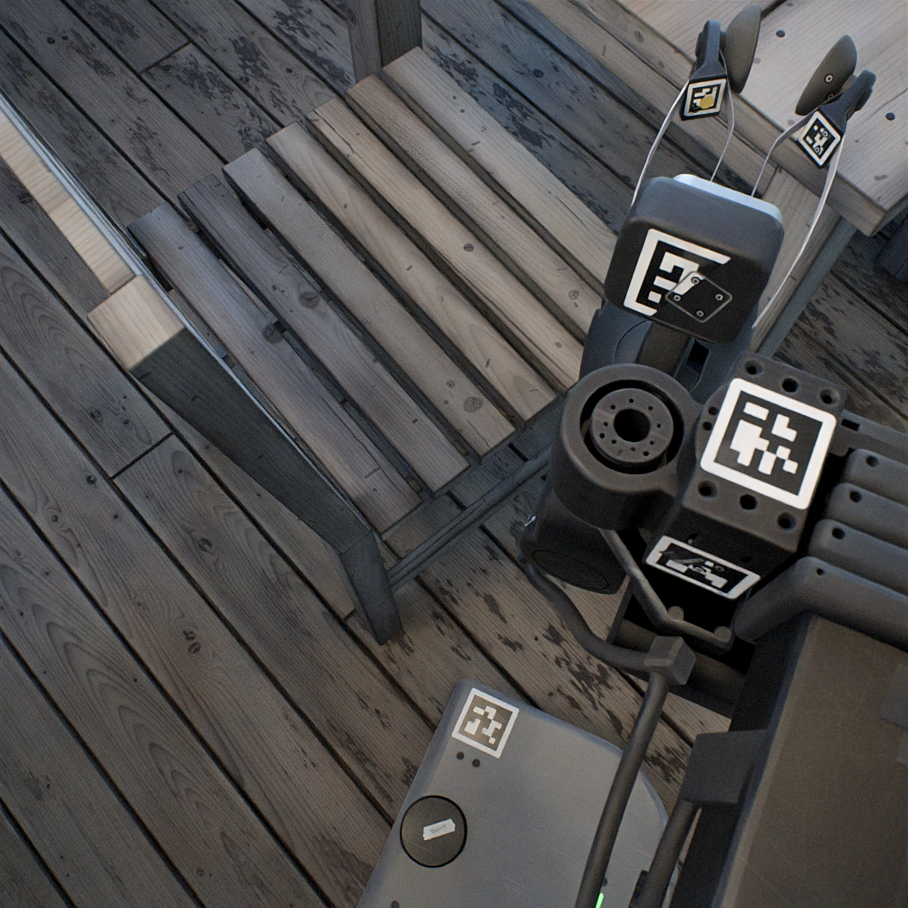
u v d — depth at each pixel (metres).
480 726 1.062
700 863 0.239
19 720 1.215
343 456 0.863
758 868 0.218
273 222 0.959
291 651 1.251
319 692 1.231
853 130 0.628
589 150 1.566
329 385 1.398
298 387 0.889
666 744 1.210
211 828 1.168
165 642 1.254
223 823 1.171
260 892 1.142
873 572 0.240
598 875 0.284
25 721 1.215
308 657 1.248
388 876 1.003
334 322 0.915
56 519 1.318
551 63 1.635
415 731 1.213
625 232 0.315
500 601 1.278
